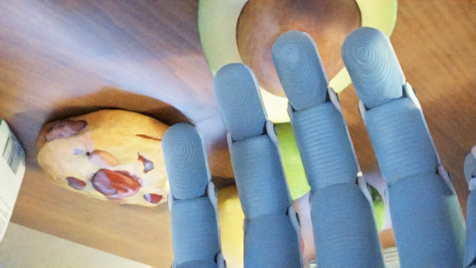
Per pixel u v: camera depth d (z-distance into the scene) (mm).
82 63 262
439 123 298
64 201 409
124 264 522
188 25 236
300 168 274
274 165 141
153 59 257
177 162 131
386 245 470
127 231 461
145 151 297
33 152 343
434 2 220
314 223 135
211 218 134
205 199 135
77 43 249
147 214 427
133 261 532
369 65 132
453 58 250
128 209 419
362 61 132
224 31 181
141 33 242
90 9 230
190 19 233
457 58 250
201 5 171
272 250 128
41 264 457
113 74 269
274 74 172
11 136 317
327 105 143
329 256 123
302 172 275
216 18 176
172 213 135
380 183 365
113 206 415
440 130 304
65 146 295
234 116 141
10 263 437
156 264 540
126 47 251
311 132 142
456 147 320
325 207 133
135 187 321
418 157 127
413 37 238
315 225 134
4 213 312
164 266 545
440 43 241
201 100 286
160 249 499
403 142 129
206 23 178
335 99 145
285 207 139
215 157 341
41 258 459
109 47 251
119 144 291
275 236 131
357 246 122
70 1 226
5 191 311
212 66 197
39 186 387
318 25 158
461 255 107
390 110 131
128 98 287
